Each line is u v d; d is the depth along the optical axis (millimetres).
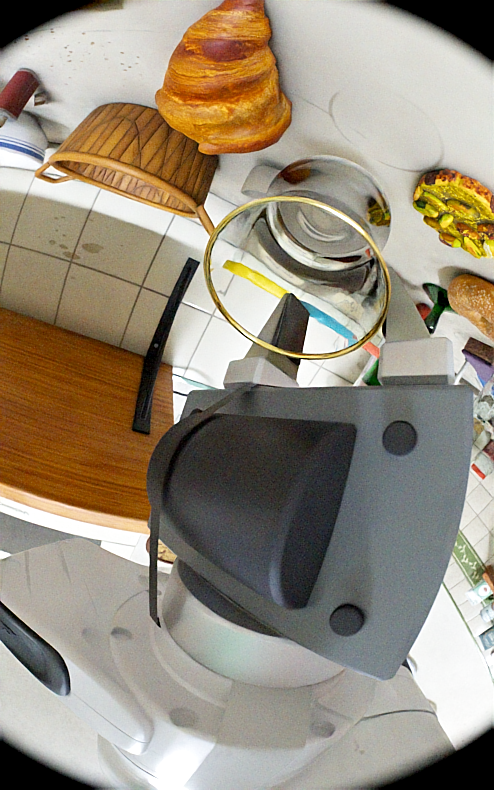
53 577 54
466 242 100
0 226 279
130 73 68
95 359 404
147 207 358
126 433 306
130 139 129
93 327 450
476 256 103
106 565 79
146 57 52
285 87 69
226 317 81
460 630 521
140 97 103
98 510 201
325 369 633
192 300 473
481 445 843
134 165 143
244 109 70
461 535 778
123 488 237
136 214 360
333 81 52
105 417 308
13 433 204
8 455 183
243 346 550
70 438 249
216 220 390
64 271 376
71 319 428
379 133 76
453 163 61
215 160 198
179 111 71
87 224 344
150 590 50
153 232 386
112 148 128
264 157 171
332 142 107
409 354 51
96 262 387
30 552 60
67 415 272
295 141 125
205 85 53
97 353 423
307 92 68
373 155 99
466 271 148
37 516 208
